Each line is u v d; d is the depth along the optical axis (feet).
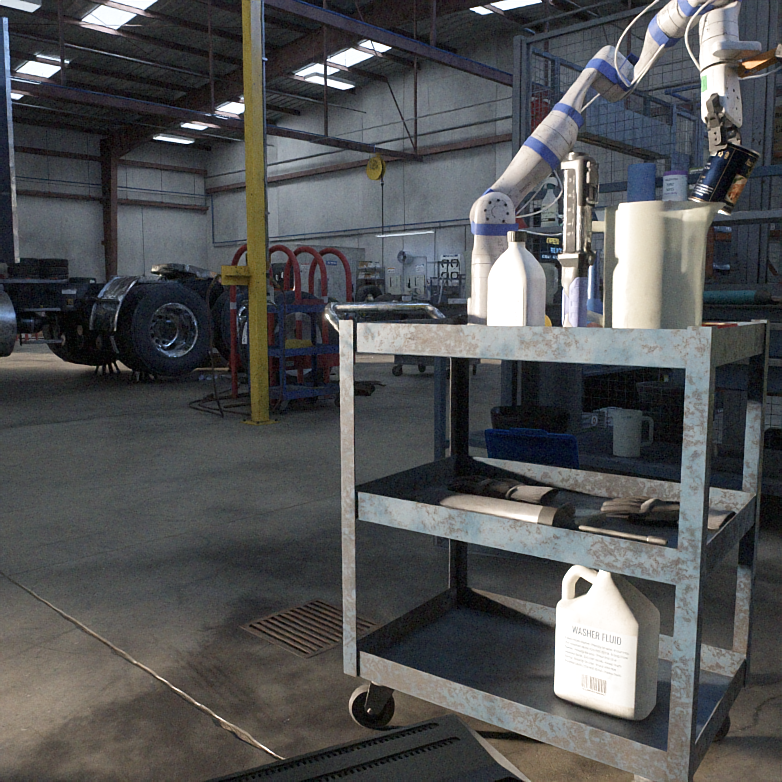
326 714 5.684
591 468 13.888
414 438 16.944
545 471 5.996
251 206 18.383
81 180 95.520
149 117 88.572
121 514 11.010
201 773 4.963
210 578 8.478
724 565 8.805
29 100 82.901
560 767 5.016
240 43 71.189
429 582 8.345
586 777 4.906
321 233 92.116
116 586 8.236
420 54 30.913
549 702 4.994
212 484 12.794
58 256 94.285
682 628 3.987
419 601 7.820
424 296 81.694
